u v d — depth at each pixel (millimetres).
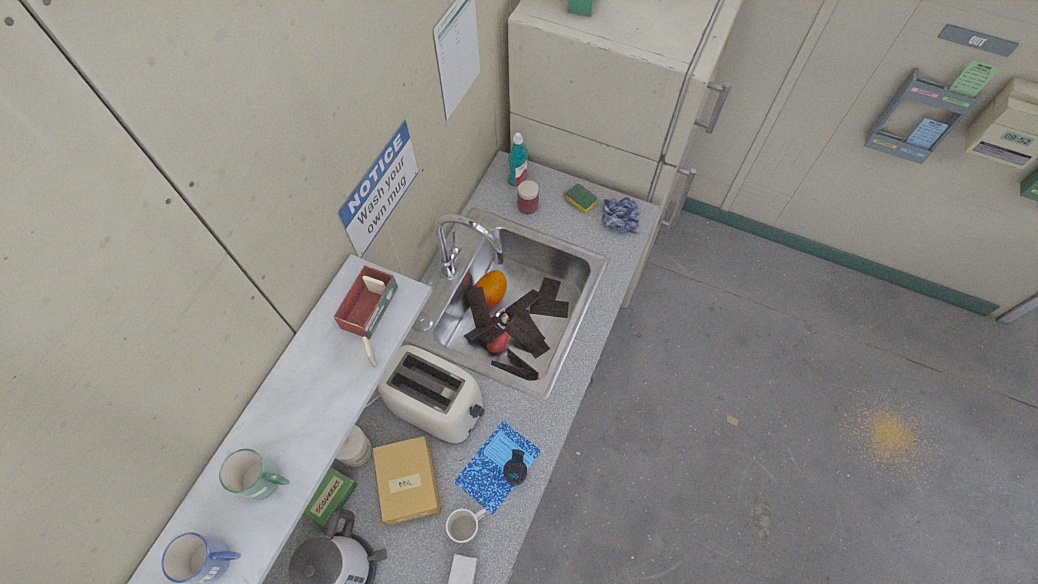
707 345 2801
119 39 700
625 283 1917
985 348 2804
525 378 1908
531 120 2023
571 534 2406
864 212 2680
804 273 2989
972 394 2696
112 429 917
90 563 978
